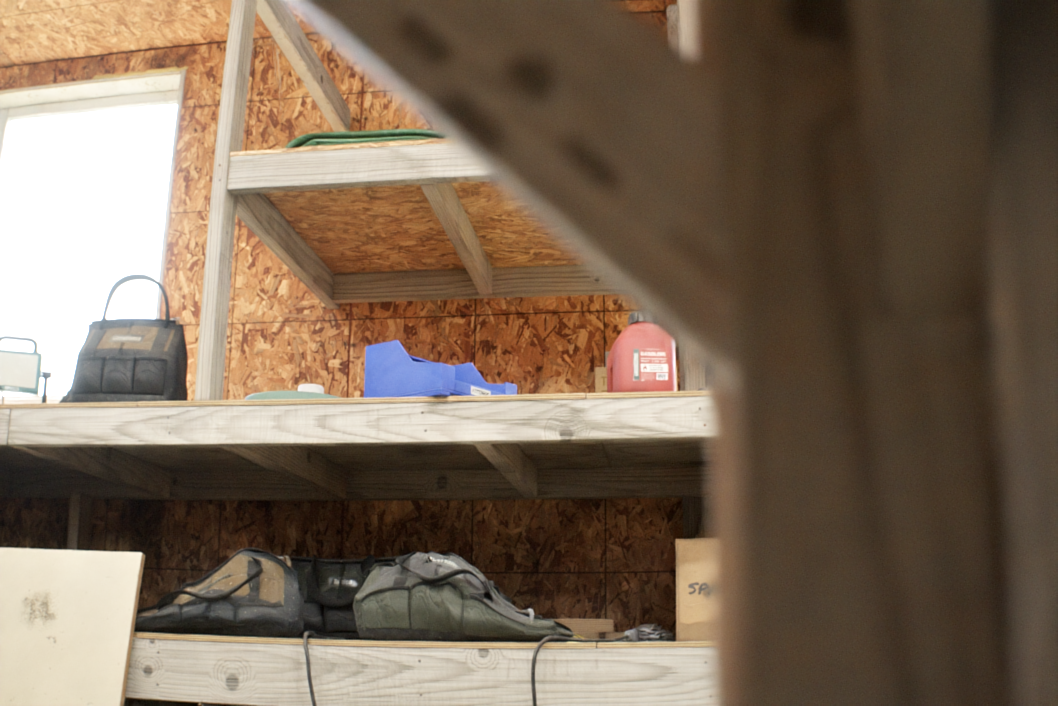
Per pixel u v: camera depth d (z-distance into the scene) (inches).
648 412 102.46
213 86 163.56
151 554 147.87
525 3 19.96
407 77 20.06
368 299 148.50
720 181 18.47
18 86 168.42
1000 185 14.56
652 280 18.30
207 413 107.54
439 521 144.38
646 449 127.85
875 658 14.88
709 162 18.58
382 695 99.75
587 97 19.28
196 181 160.11
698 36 20.82
